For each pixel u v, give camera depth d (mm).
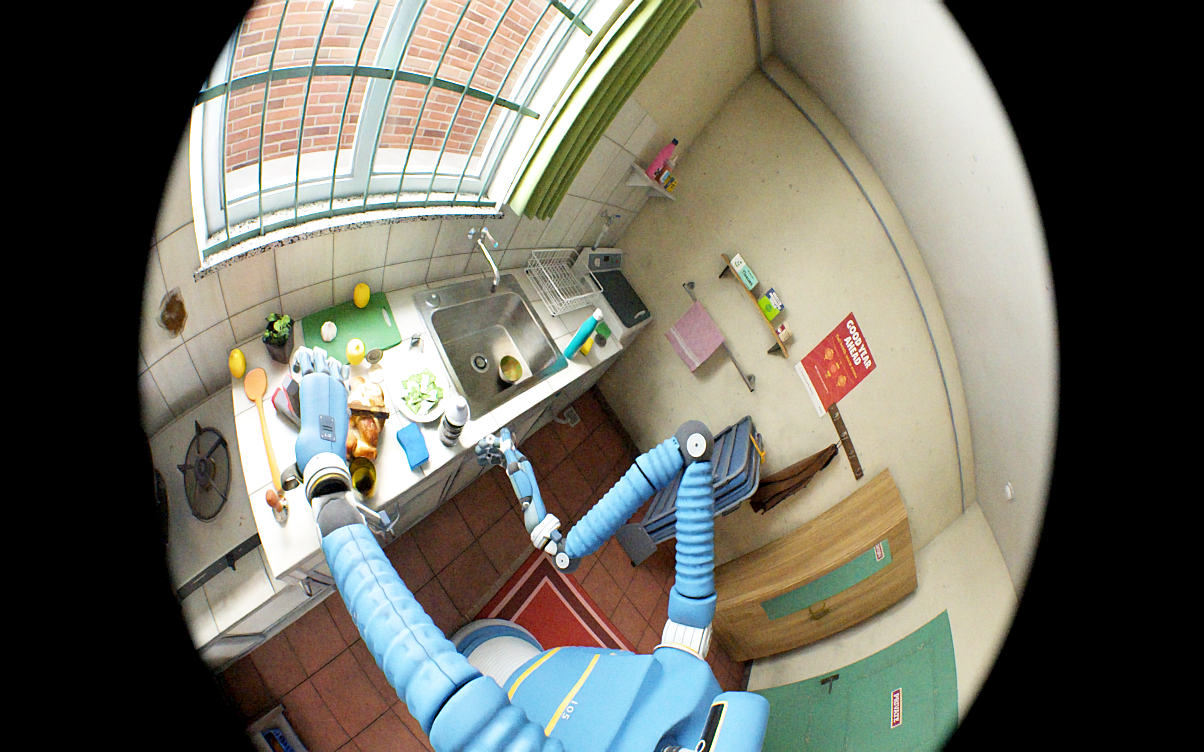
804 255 1439
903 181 751
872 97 592
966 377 751
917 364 1090
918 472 1156
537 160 892
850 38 443
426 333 898
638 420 2424
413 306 906
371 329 741
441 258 981
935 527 1037
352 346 613
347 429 387
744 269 1568
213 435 236
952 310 752
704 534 612
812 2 459
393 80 384
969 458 796
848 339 1388
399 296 880
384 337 766
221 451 252
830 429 1575
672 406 2223
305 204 443
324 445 304
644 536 1802
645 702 426
